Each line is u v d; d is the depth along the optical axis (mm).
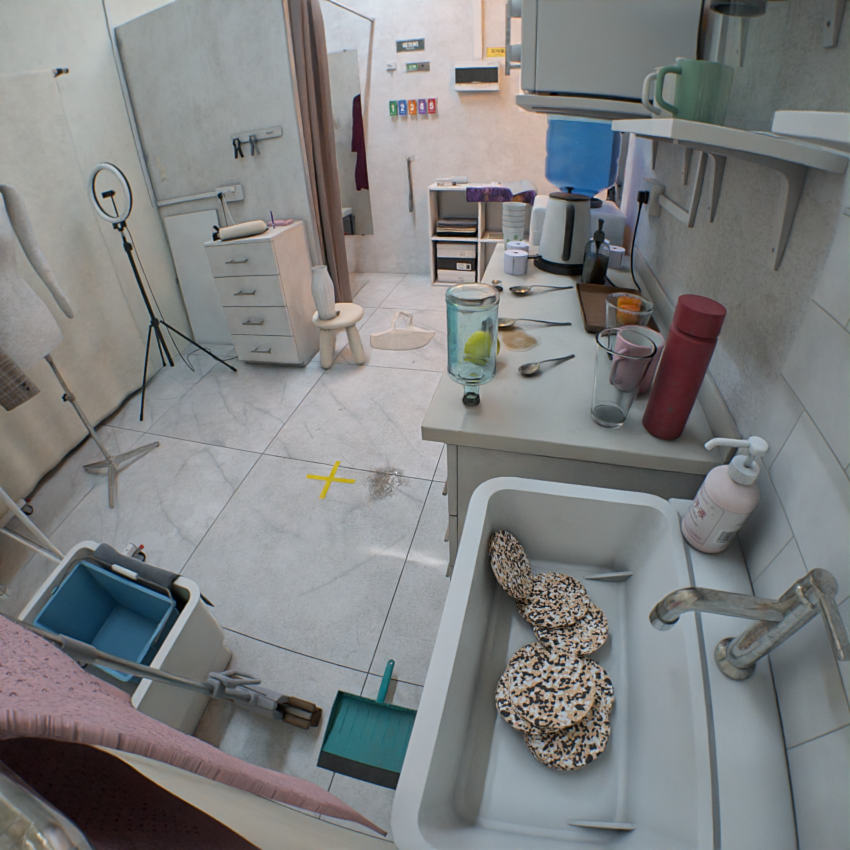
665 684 399
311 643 1194
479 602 508
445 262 3245
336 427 1996
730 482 425
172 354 2633
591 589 592
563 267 1143
